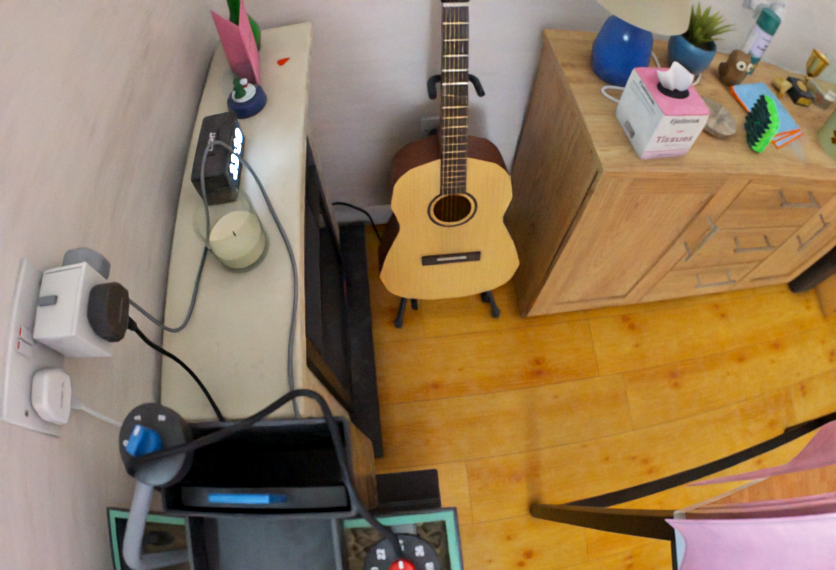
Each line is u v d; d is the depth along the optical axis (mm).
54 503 308
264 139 709
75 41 370
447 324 1502
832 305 1439
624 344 1474
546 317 1510
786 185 834
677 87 681
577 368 1446
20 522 250
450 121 911
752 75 906
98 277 359
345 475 299
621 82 823
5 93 268
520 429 1377
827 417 1091
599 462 1332
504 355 1464
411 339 1485
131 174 544
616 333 1488
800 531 238
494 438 1368
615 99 823
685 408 1386
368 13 867
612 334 1487
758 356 1446
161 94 623
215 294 609
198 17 743
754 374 1420
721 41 922
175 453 269
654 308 1521
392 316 1512
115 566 303
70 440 362
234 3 679
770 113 708
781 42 879
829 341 1458
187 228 649
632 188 833
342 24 885
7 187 292
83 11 371
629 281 1296
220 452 424
